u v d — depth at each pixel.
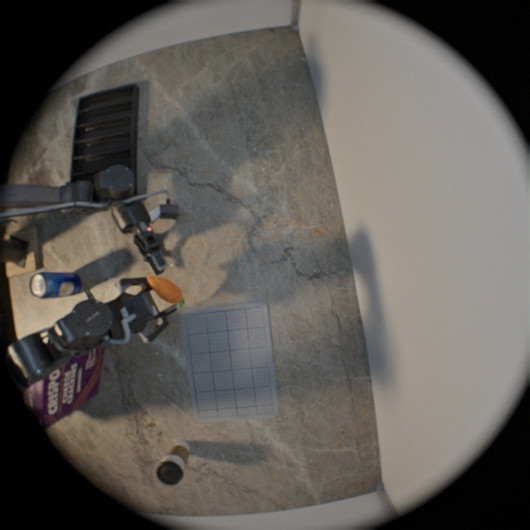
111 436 0.601
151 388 0.606
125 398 0.605
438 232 0.280
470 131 0.200
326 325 0.613
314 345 0.611
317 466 0.600
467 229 0.233
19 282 0.614
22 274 0.615
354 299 0.615
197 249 0.619
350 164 0.510
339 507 0.570
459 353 0.270
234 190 0.624
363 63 0.357
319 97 0.612
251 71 0.636
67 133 0.630
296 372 0.609
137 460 0.599
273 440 0.602
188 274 0.617
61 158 0.627
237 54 0.638
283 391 0.607
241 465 0.600
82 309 0.320
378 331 0.518
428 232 0.300
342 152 0.541
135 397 0.605
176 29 0.585
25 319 0.611
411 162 0.305
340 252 0.619
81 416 0.602
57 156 0.627
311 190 0.624
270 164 0.626
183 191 0.624
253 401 0.603
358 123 0.431
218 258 0.618
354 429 0.604
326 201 0.624
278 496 0.596
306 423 0.604
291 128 0.630
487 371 0.225
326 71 0.520
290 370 0.609
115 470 0.597
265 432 0.603
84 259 0.617
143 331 0.459
